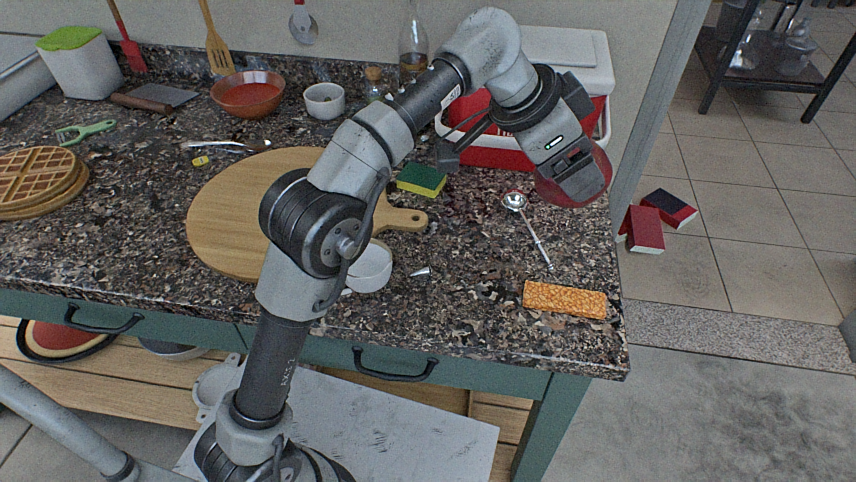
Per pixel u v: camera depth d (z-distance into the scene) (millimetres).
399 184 900
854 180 2330
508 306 717
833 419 1504
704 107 2707
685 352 1668
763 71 2638
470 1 971
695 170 2381
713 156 2462
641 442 1452
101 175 932
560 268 770
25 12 1161
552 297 711
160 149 992
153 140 1014
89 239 812
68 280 750
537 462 1008
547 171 456
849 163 2424
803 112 2760
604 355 660
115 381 1344
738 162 2428
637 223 1985
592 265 774
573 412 826
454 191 901
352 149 333
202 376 1335
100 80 1103
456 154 490
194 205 848
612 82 776
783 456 1425
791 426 1488
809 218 2142
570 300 707
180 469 715
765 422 1496
